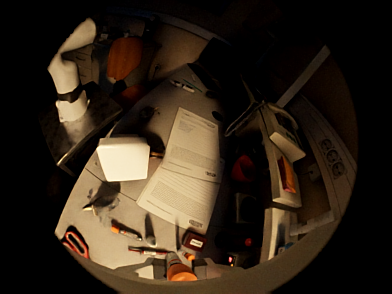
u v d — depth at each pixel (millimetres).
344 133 144
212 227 295
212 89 799
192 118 510
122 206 219
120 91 836
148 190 275
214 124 567
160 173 318
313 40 255
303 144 320
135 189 261
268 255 106
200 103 617
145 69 1222
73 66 168
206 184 371
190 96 609
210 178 383
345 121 141
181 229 256
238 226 332
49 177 428
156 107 446
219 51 831
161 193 289
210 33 840
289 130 283
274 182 200
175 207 285
